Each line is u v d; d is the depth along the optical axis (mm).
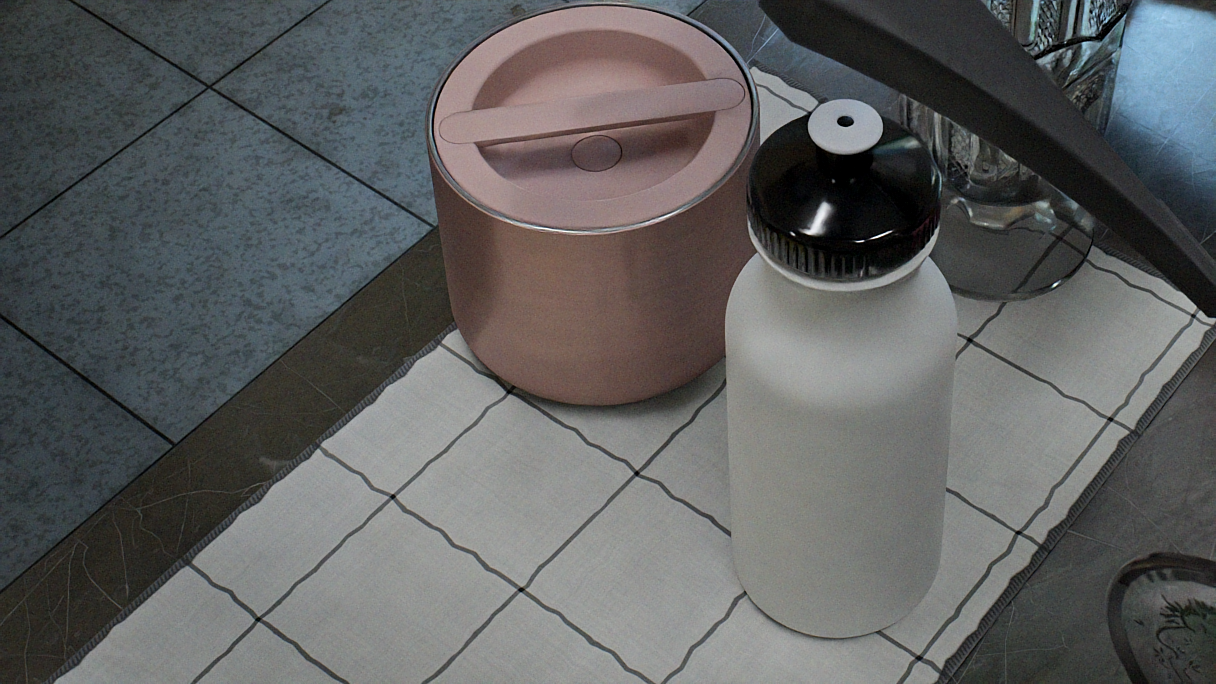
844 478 683
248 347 1873
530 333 785
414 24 2182
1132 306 855
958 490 789
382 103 2097
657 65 829
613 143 810
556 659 737
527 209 756
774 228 636
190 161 2038
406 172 2029
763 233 642
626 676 732
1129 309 854
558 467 795
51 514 1744
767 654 739
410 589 757
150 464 1781
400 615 749
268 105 2094
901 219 634
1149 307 855
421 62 2141
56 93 2104
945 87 523
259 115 2084
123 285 1924
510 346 796
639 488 789
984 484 791
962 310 852
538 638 743
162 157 2041
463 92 799
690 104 795
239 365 1858
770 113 934
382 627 745
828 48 528
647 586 758
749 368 672
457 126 786
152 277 1931
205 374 1850
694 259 775
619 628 746
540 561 765
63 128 2069
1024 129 522
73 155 2042
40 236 1966
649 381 802
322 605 751
